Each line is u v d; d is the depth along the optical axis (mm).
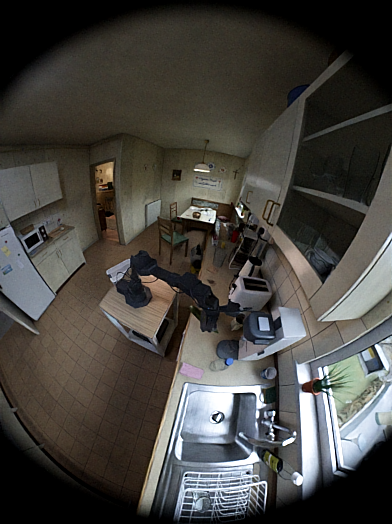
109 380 688
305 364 312
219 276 1040
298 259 268
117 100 355
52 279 1095
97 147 1285
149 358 1062
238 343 579
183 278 430
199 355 528
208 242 1469
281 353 477
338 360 174
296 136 205
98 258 2186
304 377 259
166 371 978
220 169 2990
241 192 2935
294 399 205
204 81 272
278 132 319
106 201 4079
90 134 815
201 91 390
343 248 270
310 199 329
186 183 3426
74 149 959
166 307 797
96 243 2595
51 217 1135
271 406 257
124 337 1183
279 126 293
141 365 967
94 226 2471
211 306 390
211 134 1433
